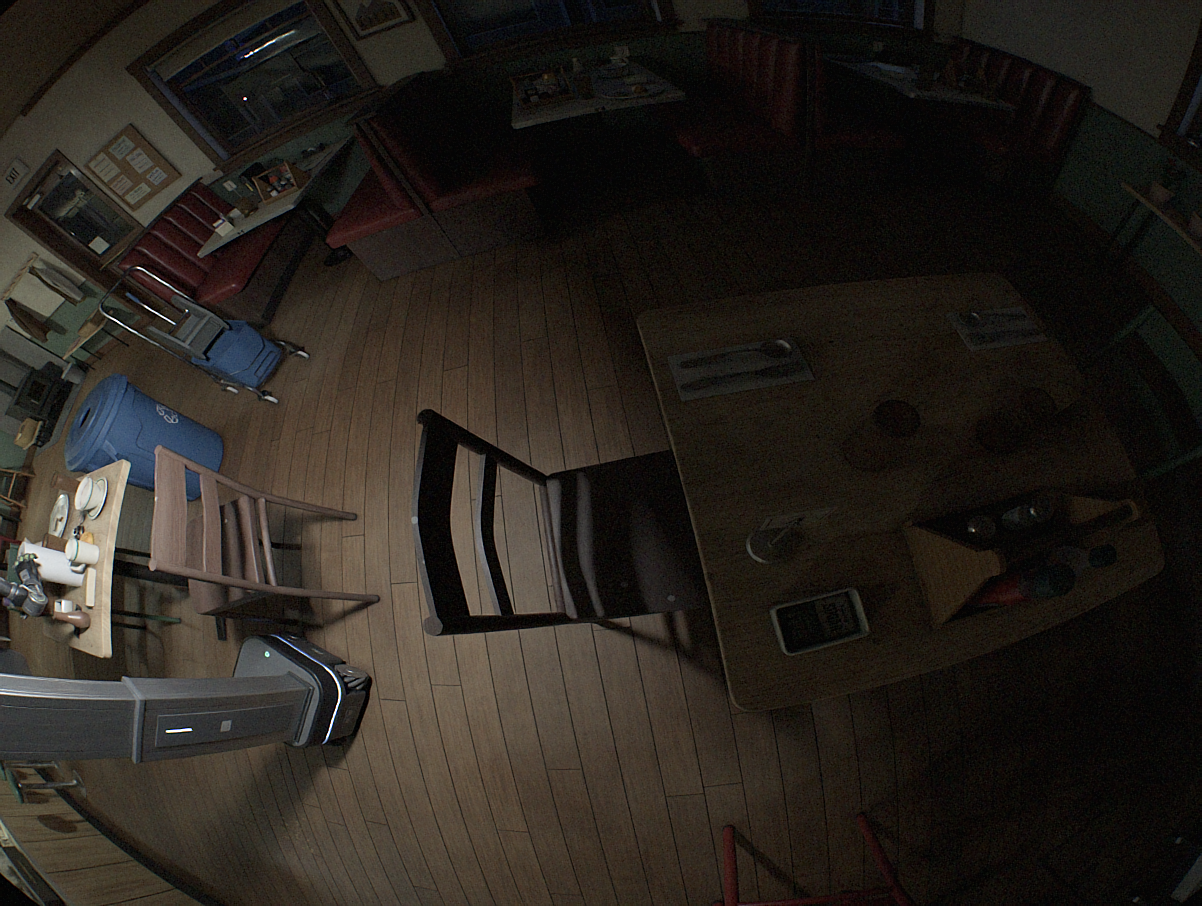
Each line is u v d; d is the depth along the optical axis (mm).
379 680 1261
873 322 691
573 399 1615
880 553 532
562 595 901
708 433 657
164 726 554
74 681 419
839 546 548
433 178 1659
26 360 2690
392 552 1473
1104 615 876
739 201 1981
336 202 2593
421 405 1739
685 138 1674
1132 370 619
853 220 1821
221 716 721
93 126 1049
